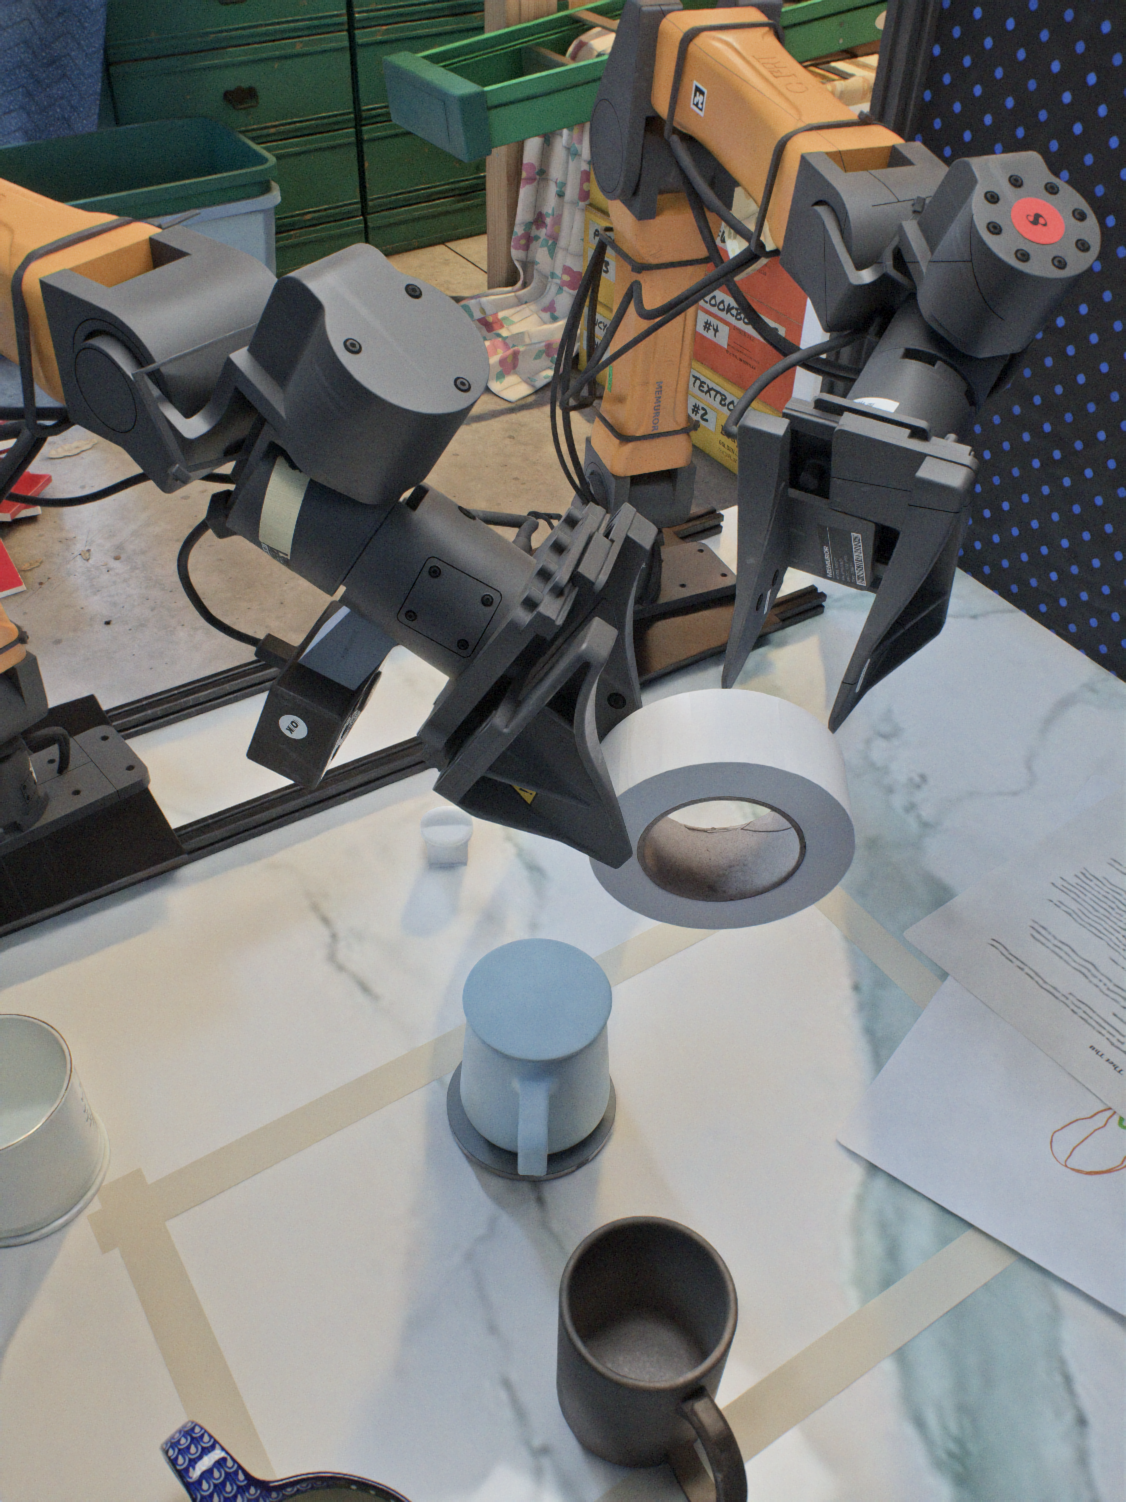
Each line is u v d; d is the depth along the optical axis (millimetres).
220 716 1030
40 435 512
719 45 728
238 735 1015
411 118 2805
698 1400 578
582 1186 746
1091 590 1093
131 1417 648
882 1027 833
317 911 888
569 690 488
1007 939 888
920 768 1012
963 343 575
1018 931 893
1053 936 889
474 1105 739
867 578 617
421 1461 637
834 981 859
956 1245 727
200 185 2753
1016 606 1170
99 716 986
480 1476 633
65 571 2537
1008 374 622
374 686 570
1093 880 930
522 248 3295
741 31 738
